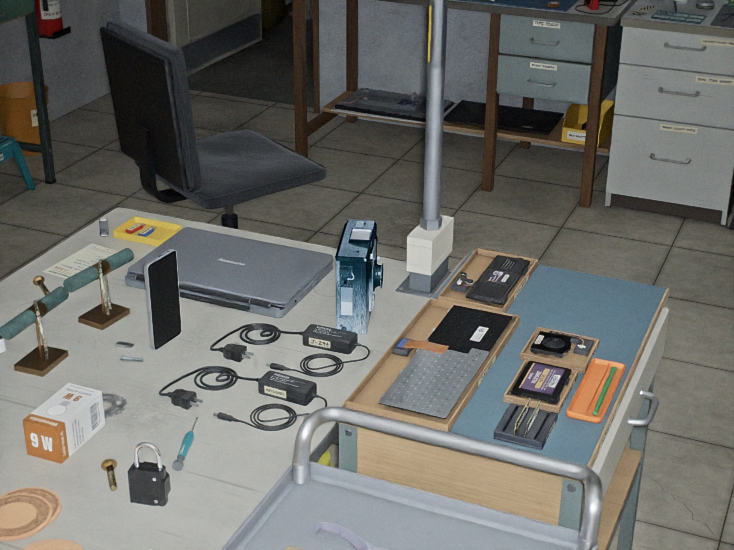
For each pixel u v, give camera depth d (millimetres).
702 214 4436
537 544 1568
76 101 5557
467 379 1880
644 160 4405
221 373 2019
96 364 2046
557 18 4279
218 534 1644
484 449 1614
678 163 4324
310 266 2321
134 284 2294
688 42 4169
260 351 2090
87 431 1837
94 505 1700
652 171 4411
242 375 2018
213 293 2231
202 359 2064
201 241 2420
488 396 1871
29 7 4394
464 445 1624
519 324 2080
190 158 3394
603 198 4657
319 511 1626
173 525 1661
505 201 4624
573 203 4611
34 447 1795
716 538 2820
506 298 2141
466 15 5066
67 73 5456
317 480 1688
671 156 4359
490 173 4672
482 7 4372
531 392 1849
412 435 1651
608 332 2057
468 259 2274
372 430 1815
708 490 2986
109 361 2056
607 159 5035
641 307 2140
